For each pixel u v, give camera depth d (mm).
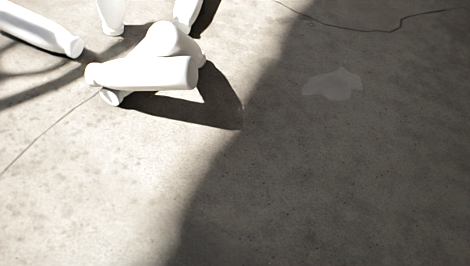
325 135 816
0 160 668
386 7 1164
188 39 747
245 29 995
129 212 646
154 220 644
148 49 807
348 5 1139
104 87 753
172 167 712
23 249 585
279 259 636
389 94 926
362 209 718
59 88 785
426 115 900
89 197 652
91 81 730
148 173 697
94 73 728
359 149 806
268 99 855
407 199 747
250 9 1053
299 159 767
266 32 1001
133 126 755
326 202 716
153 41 700
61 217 624
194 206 671
